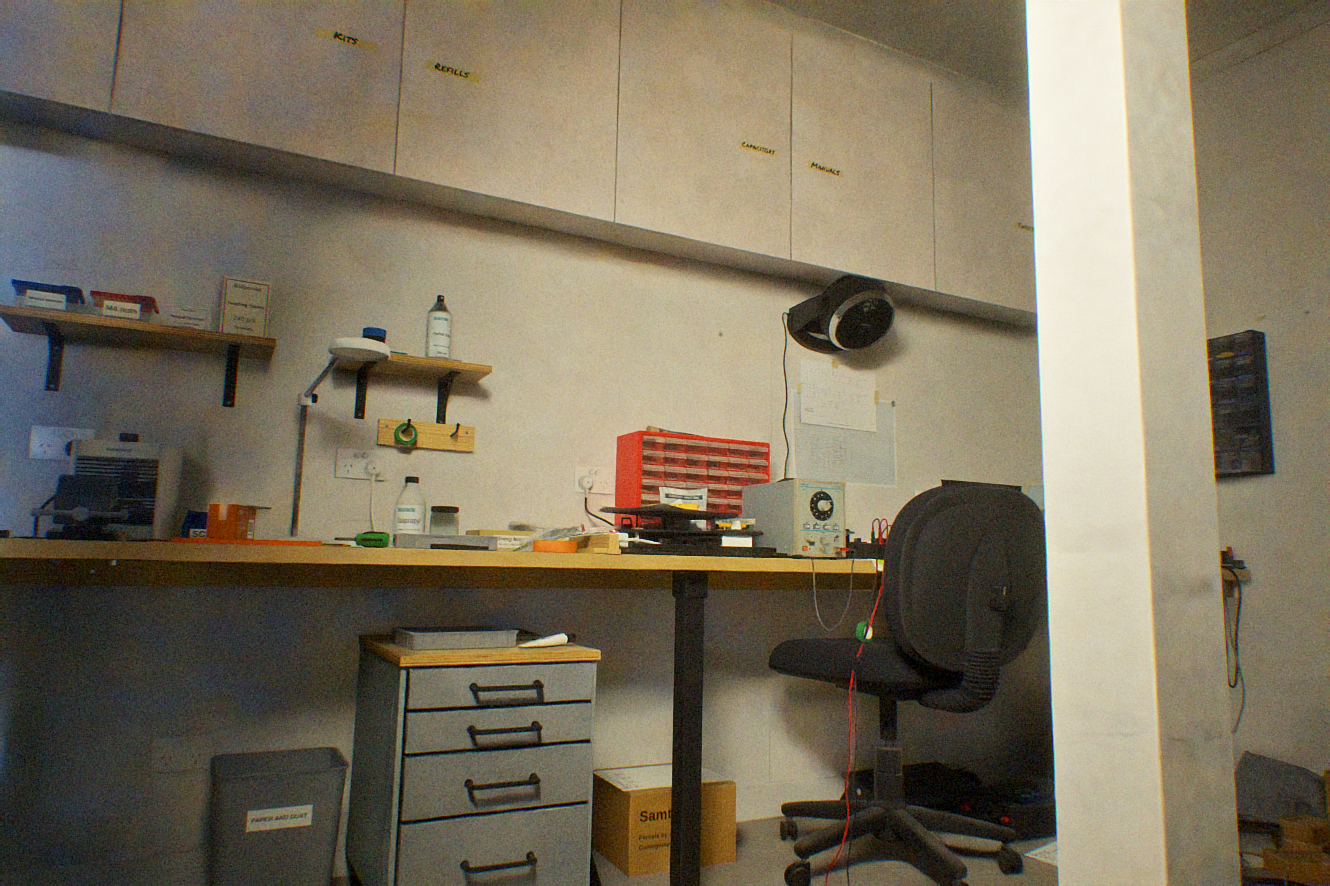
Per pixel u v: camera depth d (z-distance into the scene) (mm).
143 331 1842
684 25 2431
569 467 2425
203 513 1969
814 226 2564
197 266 2049
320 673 2075
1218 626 1055
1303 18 2865
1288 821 2305
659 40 2387
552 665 1774
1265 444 2841
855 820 2117
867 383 2956
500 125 2143
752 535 2145
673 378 2610
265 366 2093
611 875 2081
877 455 2941
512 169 2145
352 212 2227
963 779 2750
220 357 2050
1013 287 2938
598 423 2480
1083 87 1138
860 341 2770
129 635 1907
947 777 2760
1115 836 1015
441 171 2061
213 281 2061
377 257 2244
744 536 2108
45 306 1786
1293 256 2852
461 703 1681
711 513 2163
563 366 2450
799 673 2198
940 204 2821
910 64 3182
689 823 1906
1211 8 2854
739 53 2510
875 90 2741
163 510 1765
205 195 2073
